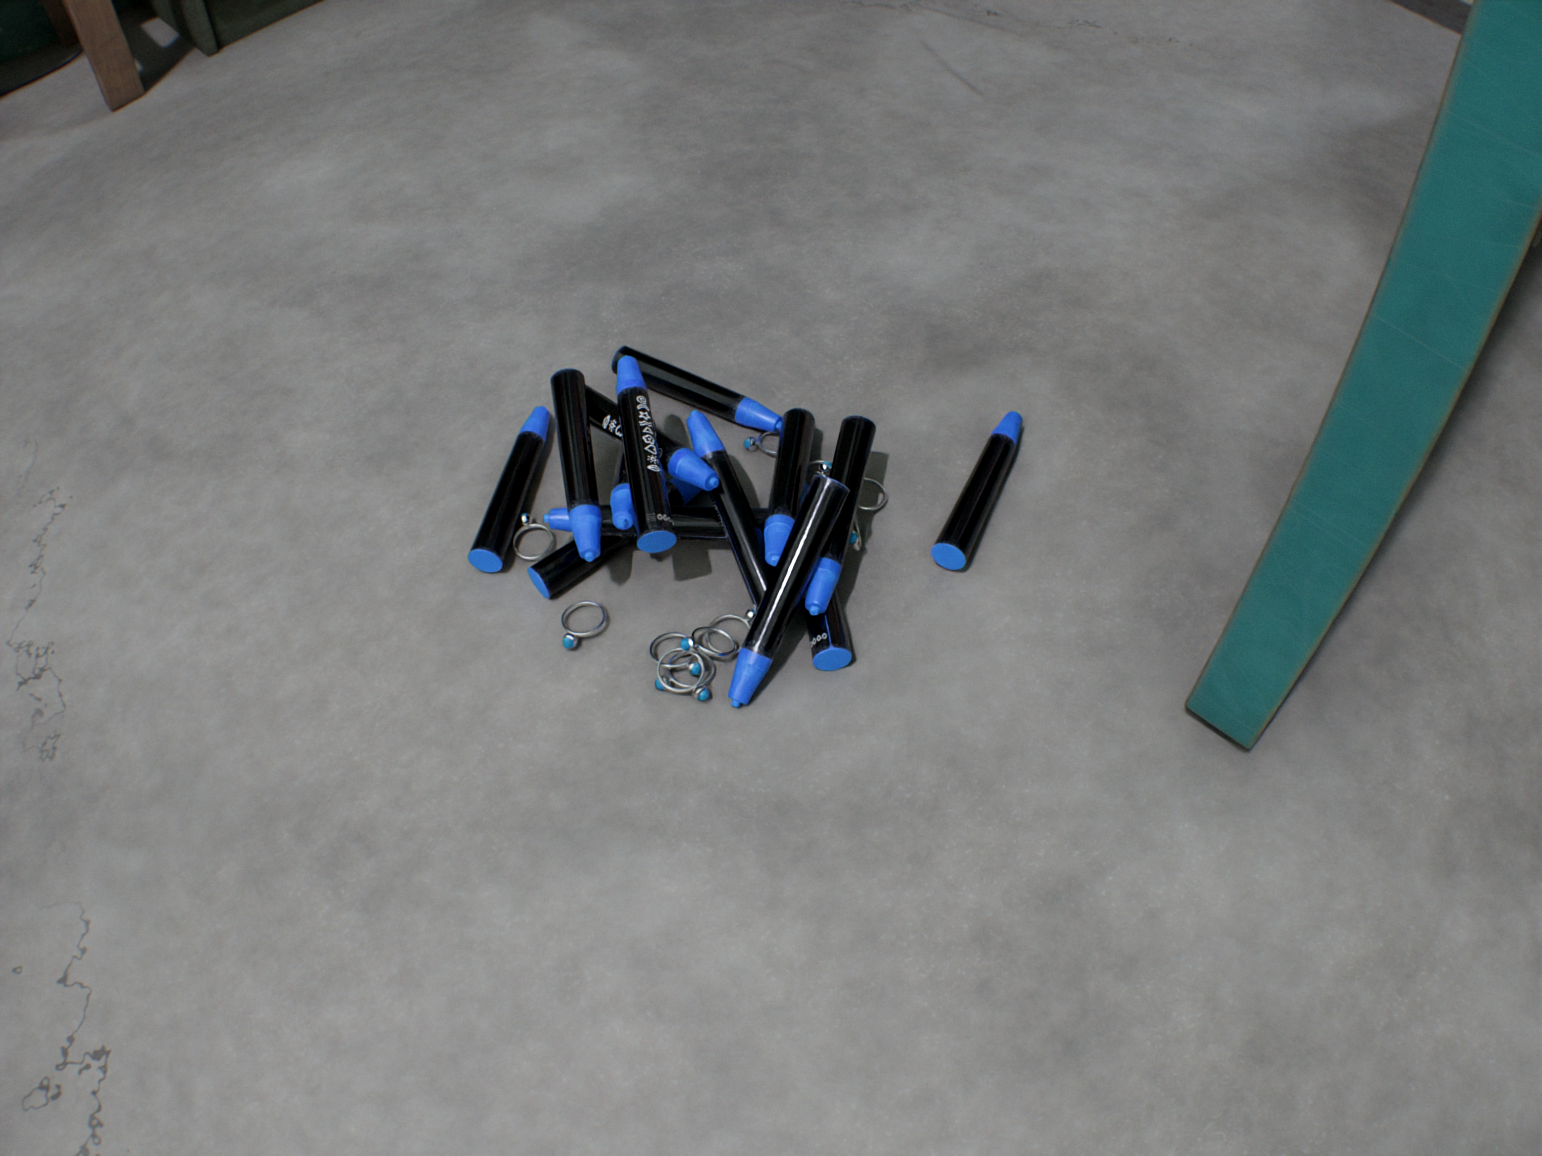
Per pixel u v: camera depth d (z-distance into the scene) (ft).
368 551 1.605
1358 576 1.021
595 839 1.311
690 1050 1.144
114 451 1.777
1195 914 1.224
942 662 1.463
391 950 1.213
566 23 2.822
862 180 2.206
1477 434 1.732
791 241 2.067
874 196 2.165
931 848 1.296
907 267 2.008
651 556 1.587
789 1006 1.176
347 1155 1.044
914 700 1.427
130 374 1.919
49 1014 1.115
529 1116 1.090
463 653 1.486
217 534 1.637
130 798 1.331
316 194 2.291
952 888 1.263
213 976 1.175
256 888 1.257
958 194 2.170
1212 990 1.161
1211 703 1.322
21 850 1.265
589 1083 1.118
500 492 1.598
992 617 1.507
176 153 2.538
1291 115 2.473
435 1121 1.080
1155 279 1.989
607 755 1.385
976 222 2.103
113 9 2.591
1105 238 2.073
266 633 1.511
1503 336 1.919
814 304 1.941
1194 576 1.543
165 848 1.285
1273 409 1.763
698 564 1.576
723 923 1.242
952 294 1.955
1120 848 1.285
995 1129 1.076
